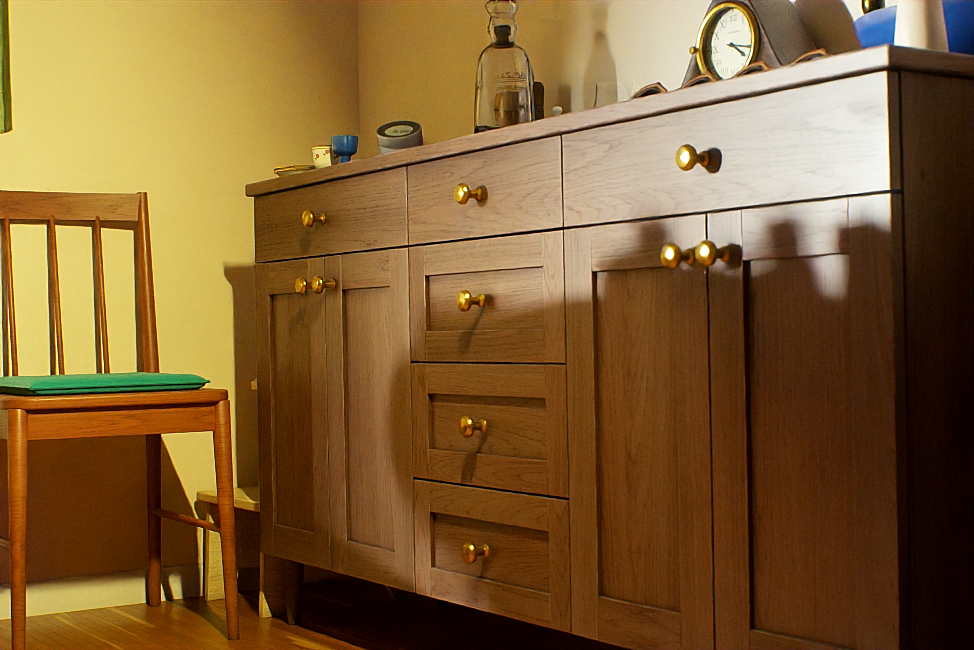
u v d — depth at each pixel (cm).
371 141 341.3
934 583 159.8
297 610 287.3
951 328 161.9
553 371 207.4
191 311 322.2
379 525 250.3
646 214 190.3
